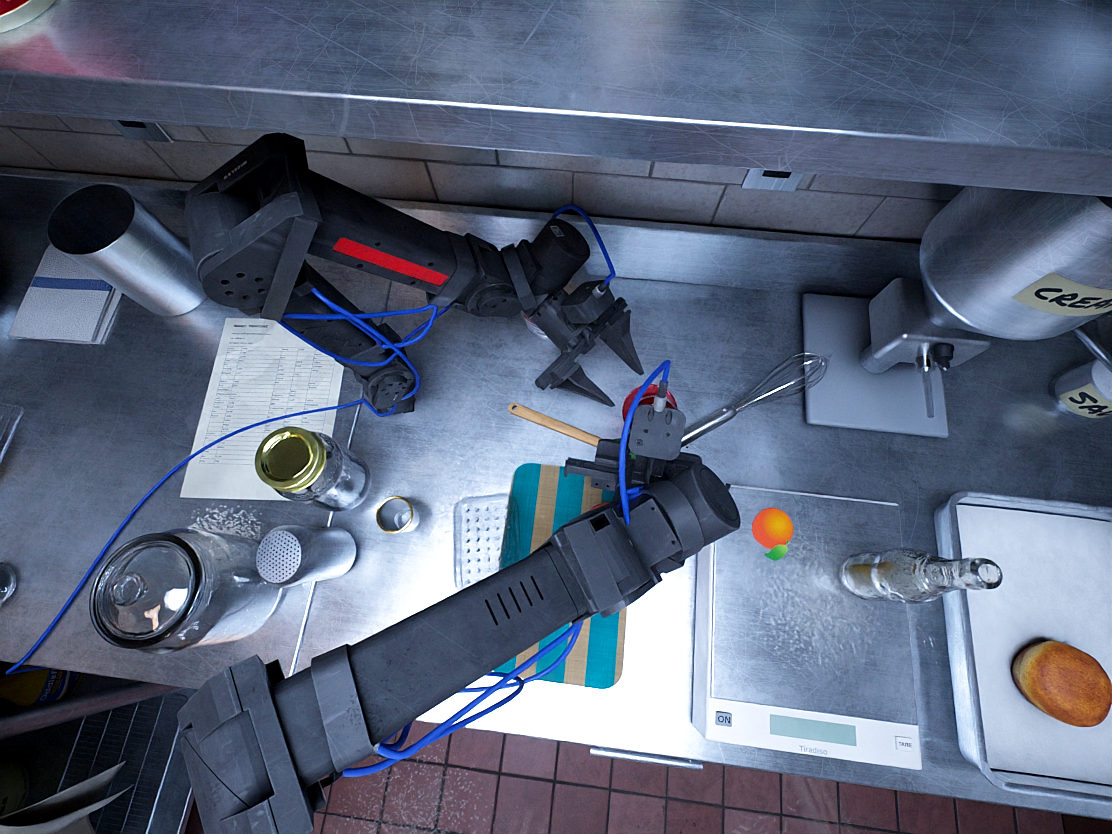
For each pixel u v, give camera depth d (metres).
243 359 0.785
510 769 1.386
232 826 0.242
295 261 0.389
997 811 1.334
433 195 0.727
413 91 0.237
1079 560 0.647
